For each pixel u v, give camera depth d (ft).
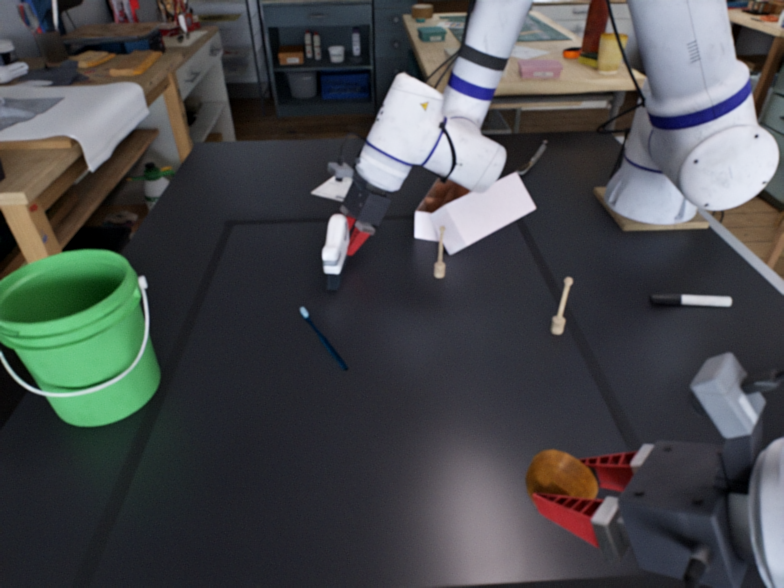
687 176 3.060
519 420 2.485
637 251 3.647
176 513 2.133
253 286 3.385
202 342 2.961
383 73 12.818
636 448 2.349
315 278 3.446
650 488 1.134
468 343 2.920
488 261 3.576
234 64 14.343
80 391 2.335
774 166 2.994
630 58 14.748
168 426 2.489
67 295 2.582
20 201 3.678
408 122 3.117
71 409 2.407
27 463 2.335
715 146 2.945
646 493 1.123
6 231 5.149
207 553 2.000
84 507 2.160
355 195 3.404
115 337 2.303
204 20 12.546
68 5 7.261
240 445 2.395
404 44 12.456
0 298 2.292
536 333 2.979
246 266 3.572
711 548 1.020
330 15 12.020
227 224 4.040
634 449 2.345
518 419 2.490
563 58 6.156
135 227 7.526
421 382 2.690
